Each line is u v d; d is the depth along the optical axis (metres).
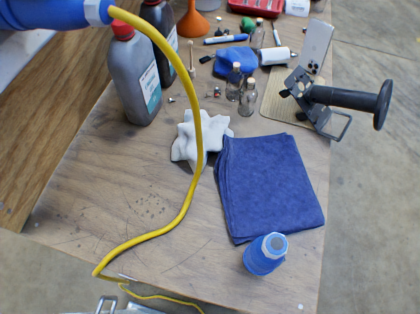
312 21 0.588
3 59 0.288
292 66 0.702
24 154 0.415
